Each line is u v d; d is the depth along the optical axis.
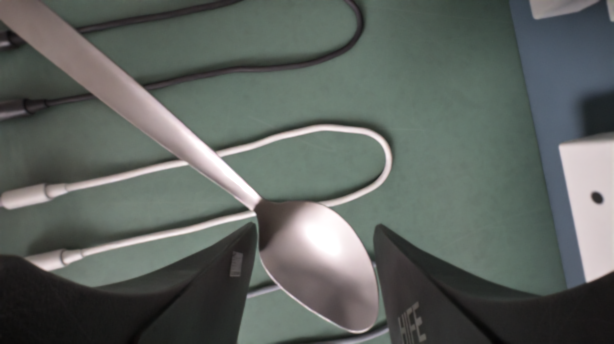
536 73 0.229
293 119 0.225
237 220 0.222
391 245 0.115
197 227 0.215
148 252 0.216
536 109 0.236
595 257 0.181
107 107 0.214
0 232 0.208
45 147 0.210
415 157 0.234
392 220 0.232
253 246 0.140
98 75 0.122
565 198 0.228
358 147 0.230
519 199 0.241
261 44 0.223
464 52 0.237
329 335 0.228
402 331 0.104
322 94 0.227
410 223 0.233
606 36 0.179
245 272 0.127
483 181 0.239
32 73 0.209
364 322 0.133
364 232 0.230
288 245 0.147
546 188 0.243
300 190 0.226
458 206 0.237
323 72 0.227
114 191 0.214
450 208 0.236
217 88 0.220
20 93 0.209
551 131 0.227
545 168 0.239
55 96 0.211
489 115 0.239
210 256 0.095
